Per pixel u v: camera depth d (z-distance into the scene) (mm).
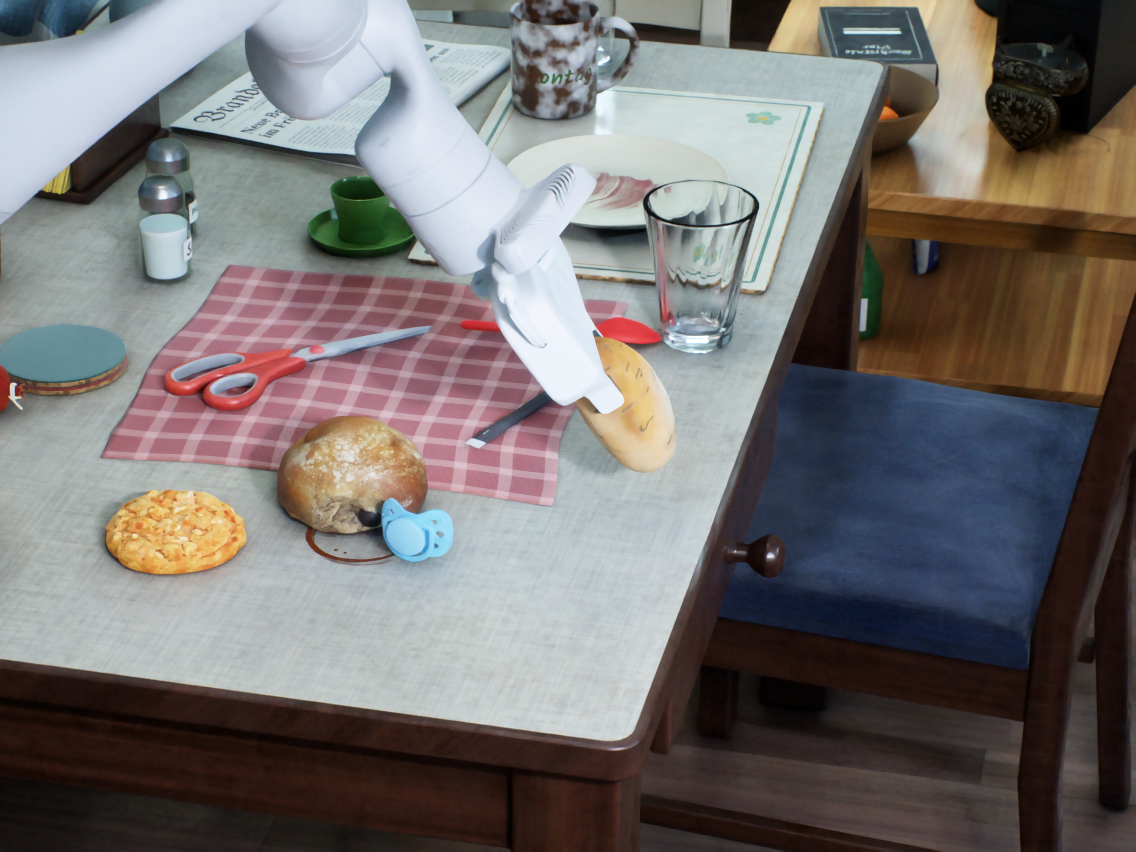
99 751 1872
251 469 2043
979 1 3723
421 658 1835
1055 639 2351
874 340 3465
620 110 2609
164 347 2203
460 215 1811
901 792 2918
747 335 2231
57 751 1880
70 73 1448
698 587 1915
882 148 3283
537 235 1788
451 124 1798
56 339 2189
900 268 3639
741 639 2454
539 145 2489
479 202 1811
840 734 3006
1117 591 2763
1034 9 3322
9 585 1906
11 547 1948
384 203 2348
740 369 2181
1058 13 3310
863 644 2418
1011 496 2549
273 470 2041
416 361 2187
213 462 2050
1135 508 2716
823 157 2530
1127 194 3216
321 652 1840
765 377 2171
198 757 1856
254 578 1916
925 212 3220
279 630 1862
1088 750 2984
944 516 2519
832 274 2766
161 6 1437
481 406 2126
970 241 3264
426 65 1775
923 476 2580
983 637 2369
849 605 2398
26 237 2374
